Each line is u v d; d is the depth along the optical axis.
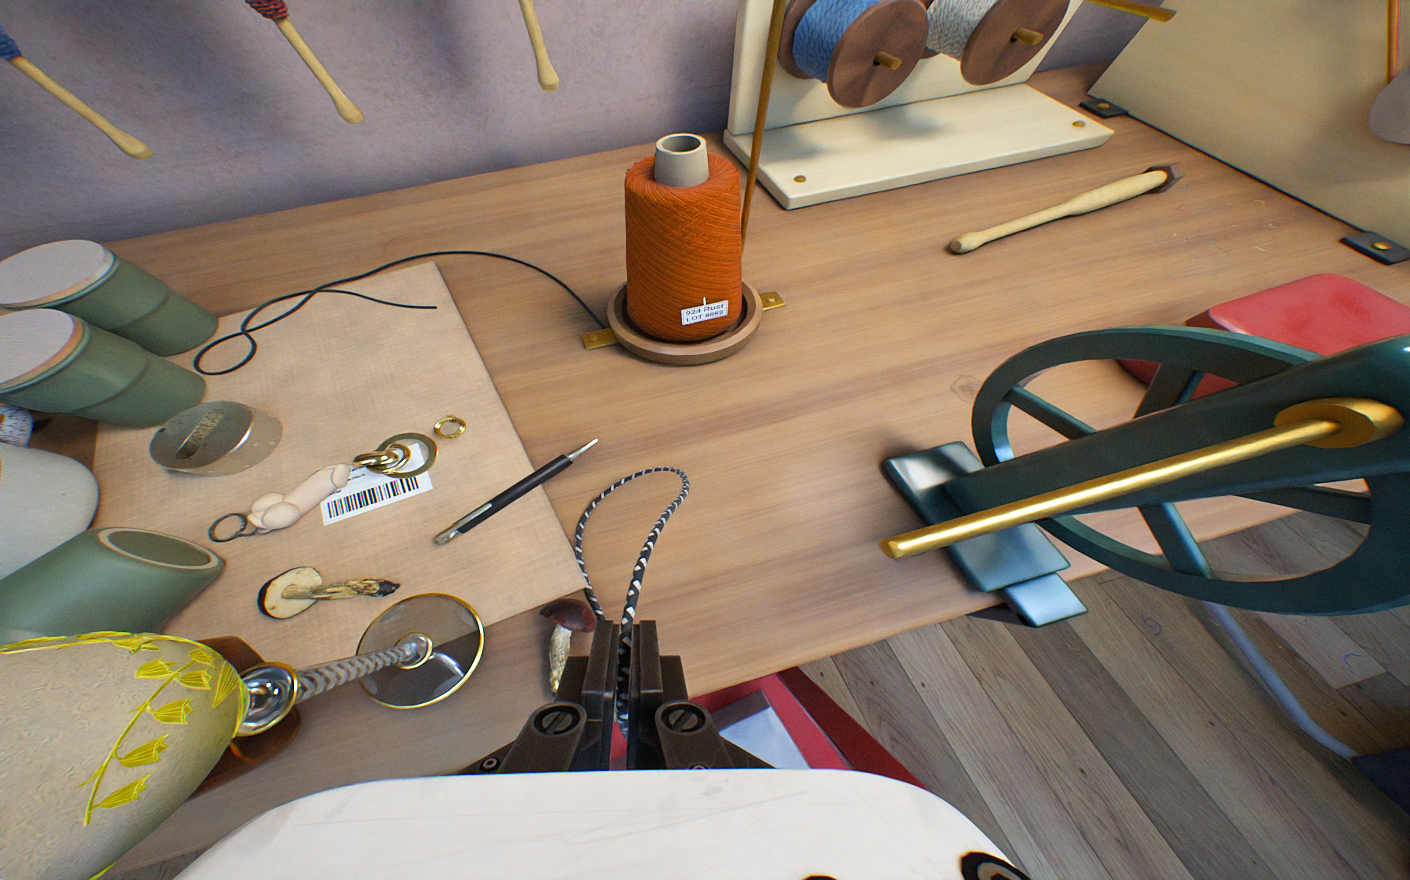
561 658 0.234
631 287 0.310
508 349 0.369
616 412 0.332
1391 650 0.862
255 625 0.261
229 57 0.372
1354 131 0.379
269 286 0.423
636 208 0.238
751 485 0.298
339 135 0.449
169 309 0.348
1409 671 0.844
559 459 0.297
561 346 0.368
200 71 0.376
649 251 0.260
